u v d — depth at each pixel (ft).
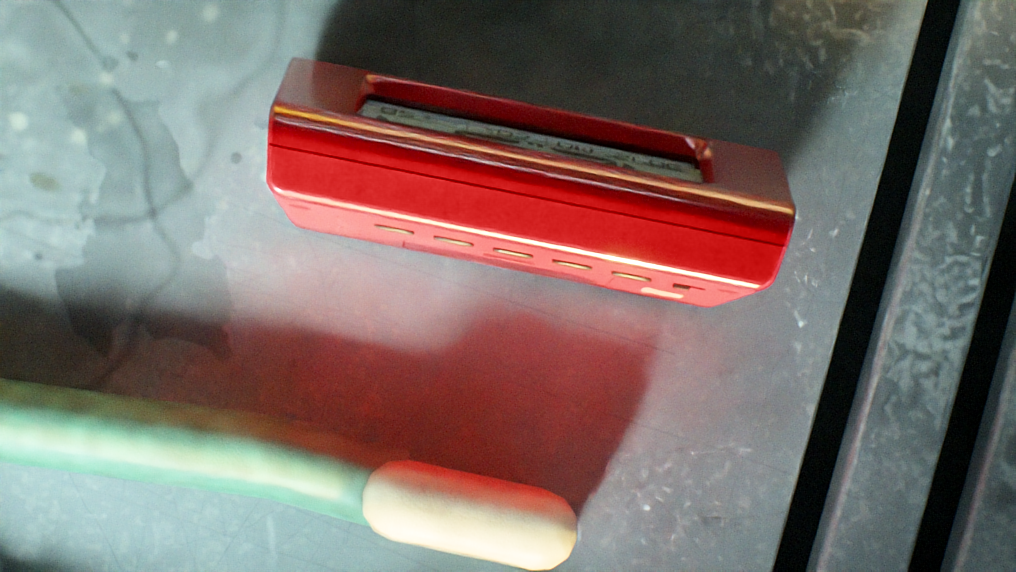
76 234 2.663
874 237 2.950
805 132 2.674
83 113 2.671
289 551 2.642
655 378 2.656
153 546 2.641
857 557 2.644
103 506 2.644
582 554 2.643
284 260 2.662
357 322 2.658
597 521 2.646
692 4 2.682
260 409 2.652
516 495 2.548
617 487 2.648
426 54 2.677
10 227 2.663
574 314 2.660
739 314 2.661
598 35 2.680
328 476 2.574
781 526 2.646
